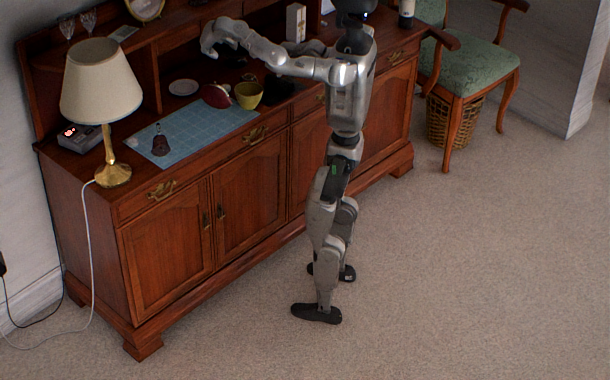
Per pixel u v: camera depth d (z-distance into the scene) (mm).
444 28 3722
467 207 3571
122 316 2945
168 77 2859
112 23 2505
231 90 2800
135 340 2928
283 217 3220
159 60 2802
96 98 2149
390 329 3120
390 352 3050
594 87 3860
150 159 2548
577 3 3396
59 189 2702
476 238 3445
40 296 3118
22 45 2321
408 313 3171
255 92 2726
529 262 3361
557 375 2989
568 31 3529
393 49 3083
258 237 3172
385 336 3098
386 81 3196
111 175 2455
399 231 3462
